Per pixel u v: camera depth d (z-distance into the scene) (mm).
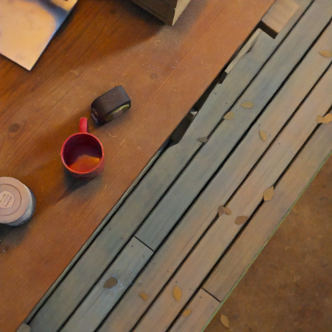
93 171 1117
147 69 1247
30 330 1881
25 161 1197
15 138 1203
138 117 1229
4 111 1210
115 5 1264
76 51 1242
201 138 2025
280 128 2057
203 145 2027
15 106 1214
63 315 1903
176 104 1240
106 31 1253
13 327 1145
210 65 1258
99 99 1160
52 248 1174
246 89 2071
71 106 1222
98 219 1190
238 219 1991
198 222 1982
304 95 2080
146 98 1237
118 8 1263
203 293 1947
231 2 1285
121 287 1930
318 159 2047
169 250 1960
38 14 1237
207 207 1992
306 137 2056
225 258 1969
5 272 1160
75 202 1192
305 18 2126
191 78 1251
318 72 2097
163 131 1228
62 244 1177
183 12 1273
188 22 1270
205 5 1279
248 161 2027
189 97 1244
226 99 2057
